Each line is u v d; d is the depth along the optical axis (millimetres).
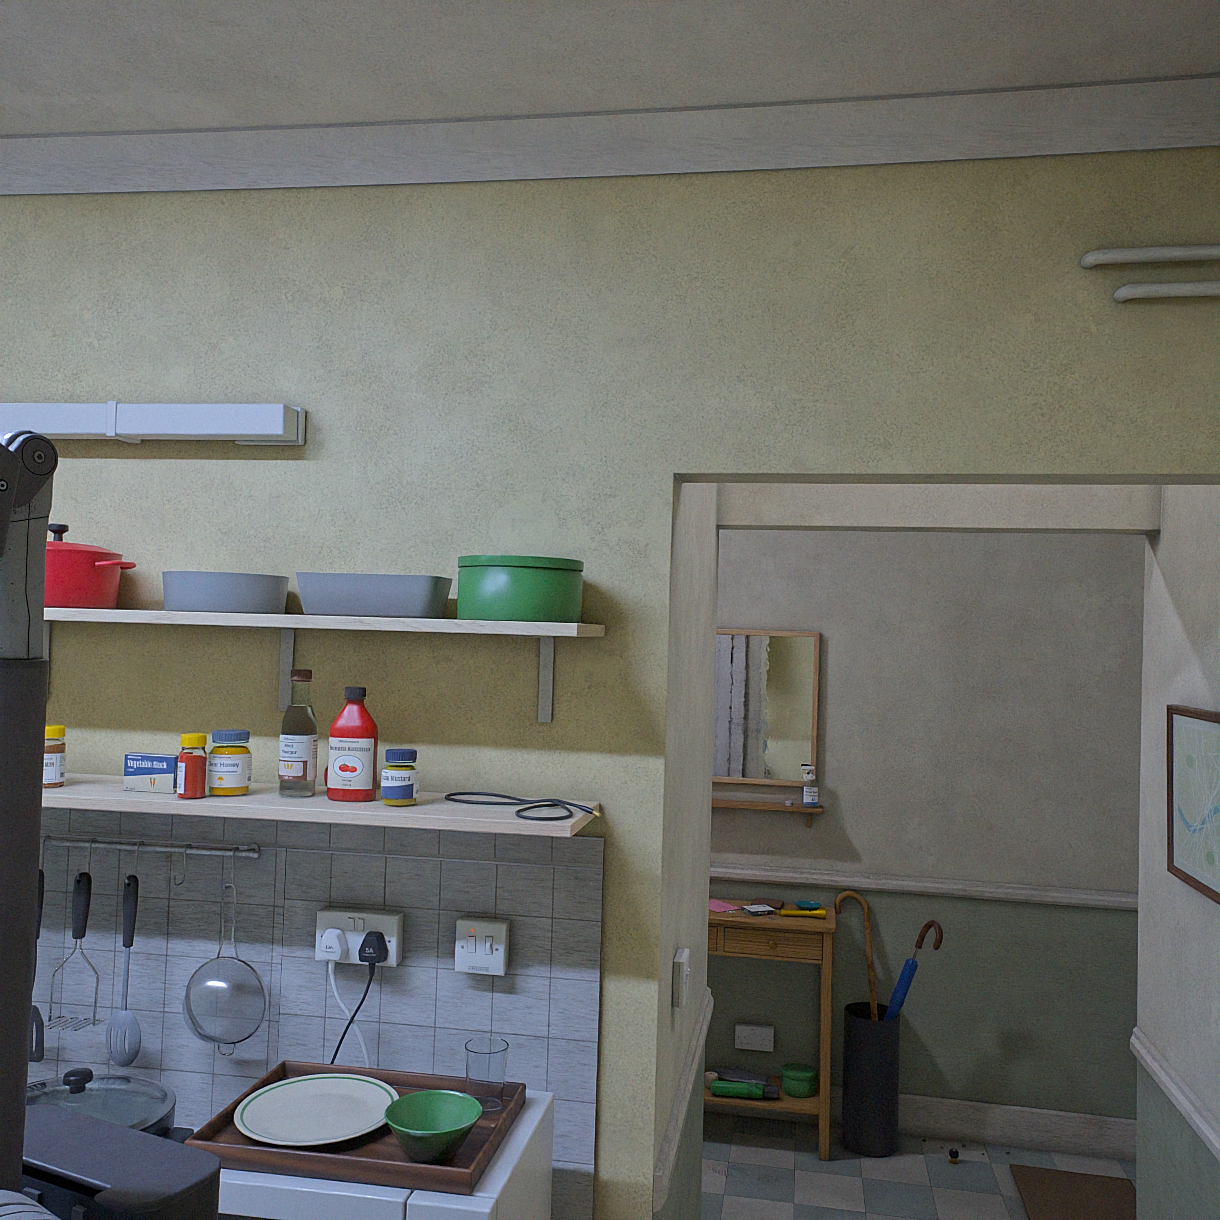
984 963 4130
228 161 1975
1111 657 4076
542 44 1611
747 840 4287
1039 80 1678
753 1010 4271
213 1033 1962
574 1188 1848
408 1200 1413
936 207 1789
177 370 2011
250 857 1957
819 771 4245
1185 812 2293
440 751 1913
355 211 1958
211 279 2003
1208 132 1712
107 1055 1995
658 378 1861
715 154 1837
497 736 1896
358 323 1954
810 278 1821
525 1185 1565
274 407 1896
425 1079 1720
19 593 790
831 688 4244
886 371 1797
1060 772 4098
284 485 1971
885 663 4211
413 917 1904
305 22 1577
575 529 1880
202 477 1998
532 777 1884
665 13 1522
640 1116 1841
